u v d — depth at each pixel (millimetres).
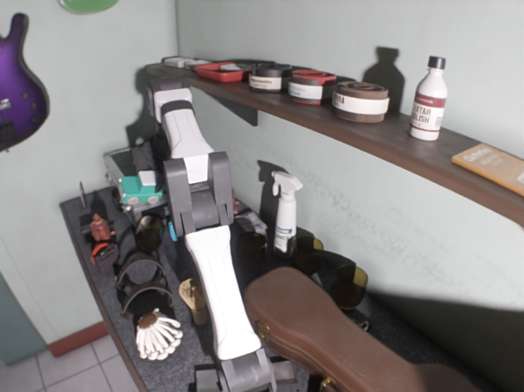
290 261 887
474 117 456
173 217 466
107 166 1104
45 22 811
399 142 429
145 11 999
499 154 400
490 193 323
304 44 679
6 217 997
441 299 620
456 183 354
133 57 1057
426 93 408
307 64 695
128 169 1028
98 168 1165
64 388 1246
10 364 1284
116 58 1021
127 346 641
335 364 522
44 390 1217
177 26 1089
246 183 1077
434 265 611
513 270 476
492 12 367
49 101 941
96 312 1440
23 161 966
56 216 1131
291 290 660
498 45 382
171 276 827
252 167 1016
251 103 615
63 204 1105
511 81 388
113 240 903
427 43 470
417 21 467
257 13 753
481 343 564
